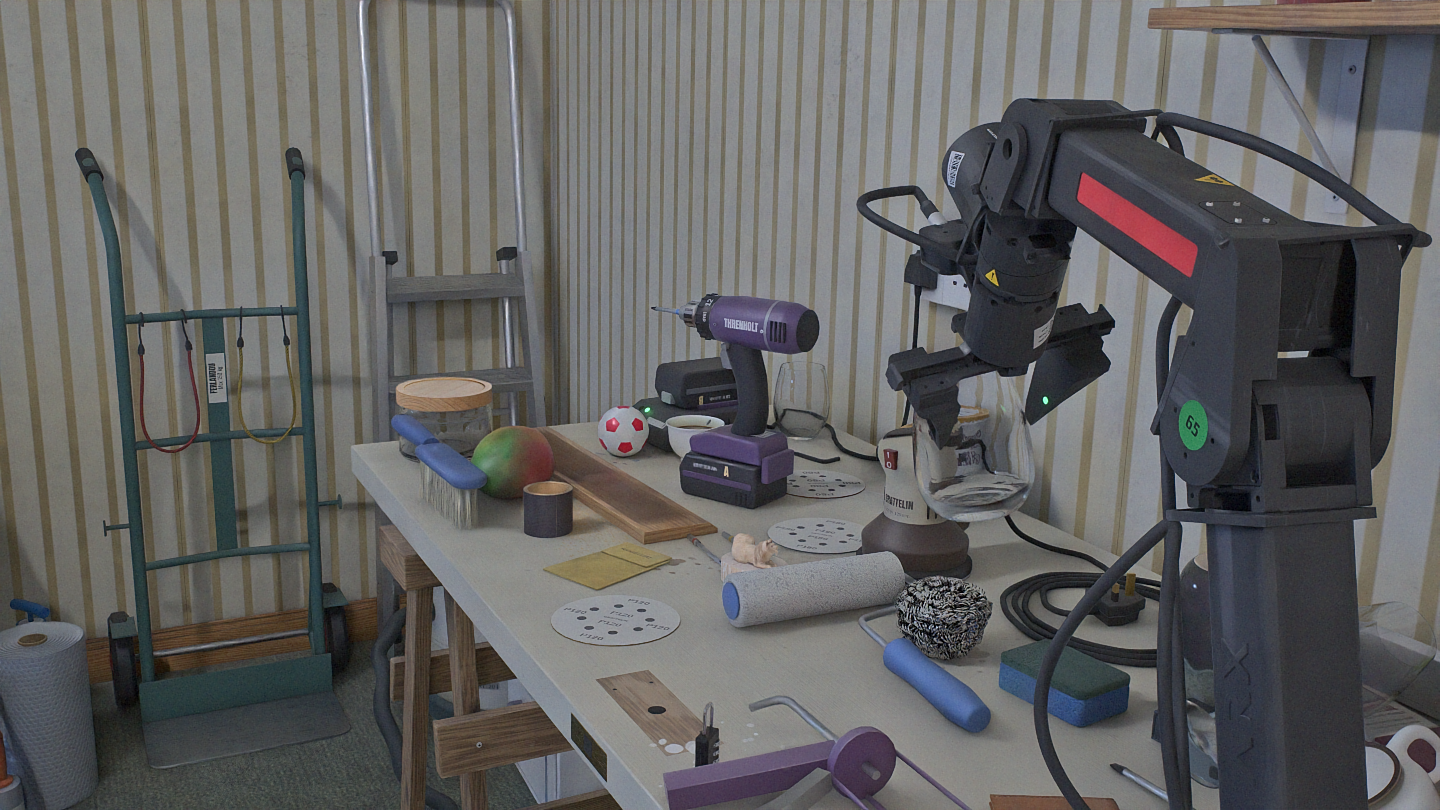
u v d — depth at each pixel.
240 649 3.075
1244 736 0.629
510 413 3.154
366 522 3.157
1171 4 1.431
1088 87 1.554
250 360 2.959
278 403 3.006
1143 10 1.468
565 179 3.101
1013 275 0.864
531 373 3.082
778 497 1.690
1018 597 1.383
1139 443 1.529
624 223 2.812
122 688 2.754
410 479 1.742
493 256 3.151
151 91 2.755
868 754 0.985
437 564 1.507
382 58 2.942
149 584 2.969
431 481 1.659
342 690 2.945
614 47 2.780
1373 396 0.622
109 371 2.836
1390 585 1.254
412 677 1.742
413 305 3.093
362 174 2.978
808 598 1.301
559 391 3.261
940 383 0.926
